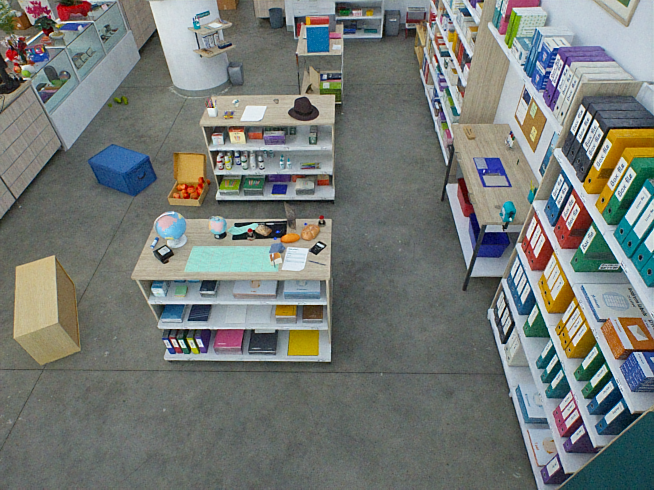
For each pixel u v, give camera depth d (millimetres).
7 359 3552
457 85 4918
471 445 2996
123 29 7278
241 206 4831
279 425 3122
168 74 7253
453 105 5073
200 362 3490
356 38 8019
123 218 4736
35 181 5245
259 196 4758
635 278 1829
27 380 3417
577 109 2360
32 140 5093
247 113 4368
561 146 2525
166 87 6920
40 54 5336
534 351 2900
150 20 8204
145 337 3667
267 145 4450
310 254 2994
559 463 2498
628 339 1958
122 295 3989
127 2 7334
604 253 2251
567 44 2801
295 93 6677
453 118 4938
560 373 2506
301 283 3040
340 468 2912
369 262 4201
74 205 4911
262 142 4492
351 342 3585
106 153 5065
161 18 5944
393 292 3939
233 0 9343
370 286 3993
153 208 4843
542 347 2919
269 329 3473
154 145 5743
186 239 3117
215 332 3544
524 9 3419
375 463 2929
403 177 5132
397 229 4514
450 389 3281
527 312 3080
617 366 1970
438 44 5694
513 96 4114
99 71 6451
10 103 4760
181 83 6576
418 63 7326
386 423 3114
